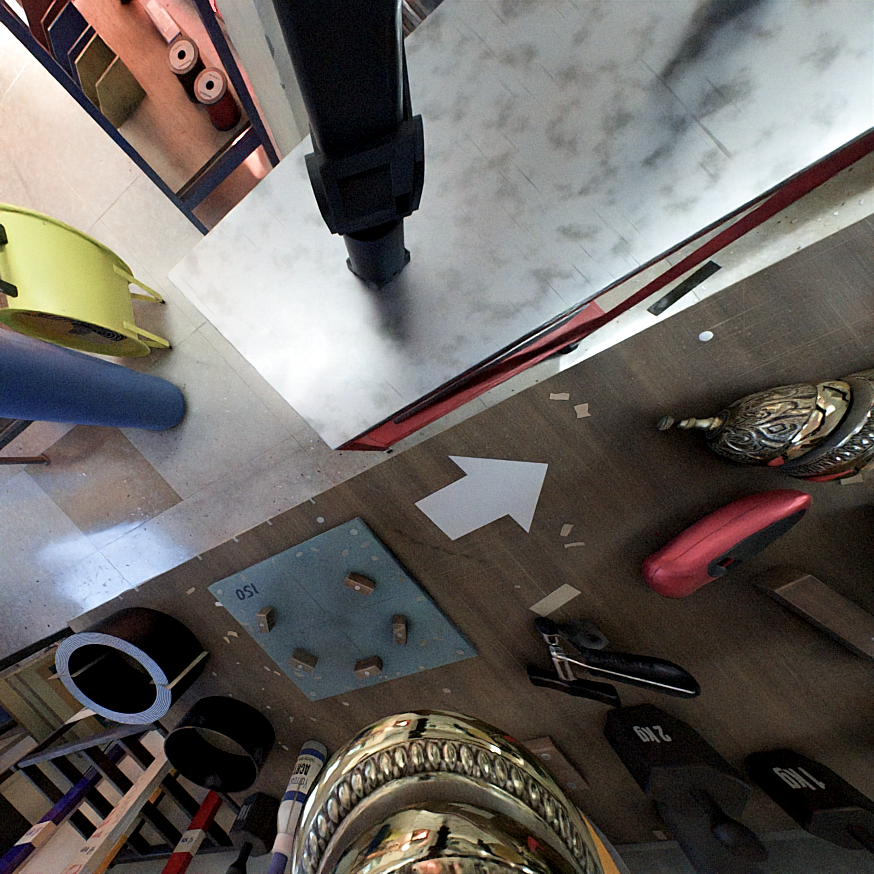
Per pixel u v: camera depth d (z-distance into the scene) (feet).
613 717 0.831
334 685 0.986
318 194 0.554
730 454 0.581
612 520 0.749
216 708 1.100
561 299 0.813
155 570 4.520
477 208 0.806
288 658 1.000
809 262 0.581
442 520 0.830
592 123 0.725
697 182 0.711
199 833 1.340
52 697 2.859
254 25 1.547
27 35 1.583
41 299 2.514
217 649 1.107
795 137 0.665
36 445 4.453
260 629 0.931
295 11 0.301
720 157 0.695
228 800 1.407
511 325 0.849
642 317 2.709
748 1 0.636
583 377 0.695
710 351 0.639
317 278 0.924
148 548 4.454
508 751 0.260
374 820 0.223
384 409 0.969
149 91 2.486
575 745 0.903
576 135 0.736
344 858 0.200
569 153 0.745
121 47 2.456
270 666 1.074
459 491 0.804
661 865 0.894
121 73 2.333
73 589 4.967
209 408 3.760
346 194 0.534
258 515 3.955
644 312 2.699
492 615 0.866
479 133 0.771
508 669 0.892
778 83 0.653
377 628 0.906
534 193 0.776
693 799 0.687
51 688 2.893
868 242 0.559
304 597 0.935
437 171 0.806
